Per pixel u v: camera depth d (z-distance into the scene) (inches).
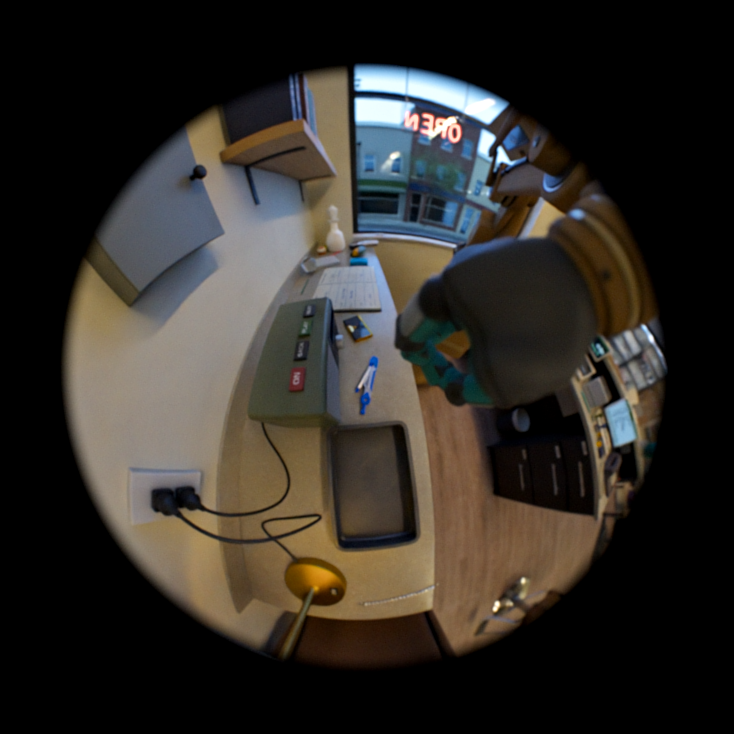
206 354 7.34
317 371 7.47
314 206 23.95
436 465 36.45
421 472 9.02
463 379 3.88
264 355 8.06
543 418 26.54
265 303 15.04
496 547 16.77
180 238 2.34
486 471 33.14
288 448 9.90
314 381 7.18
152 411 2.91
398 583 4.01
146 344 2.71
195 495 3.17
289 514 7.17
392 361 13.97
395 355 14.33
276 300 16.80
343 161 14.12
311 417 6.50
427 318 2.61
